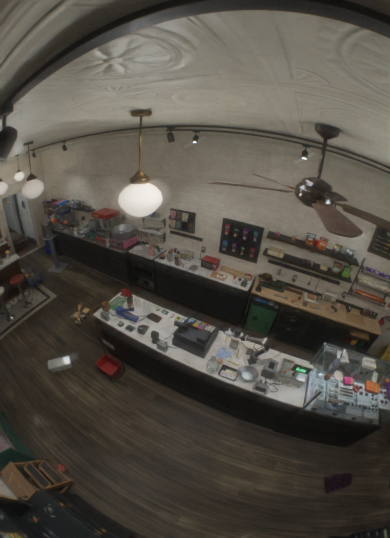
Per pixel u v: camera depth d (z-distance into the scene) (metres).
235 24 0.156
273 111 0.795
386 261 2.561
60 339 3.279
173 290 4.206
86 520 0.773
